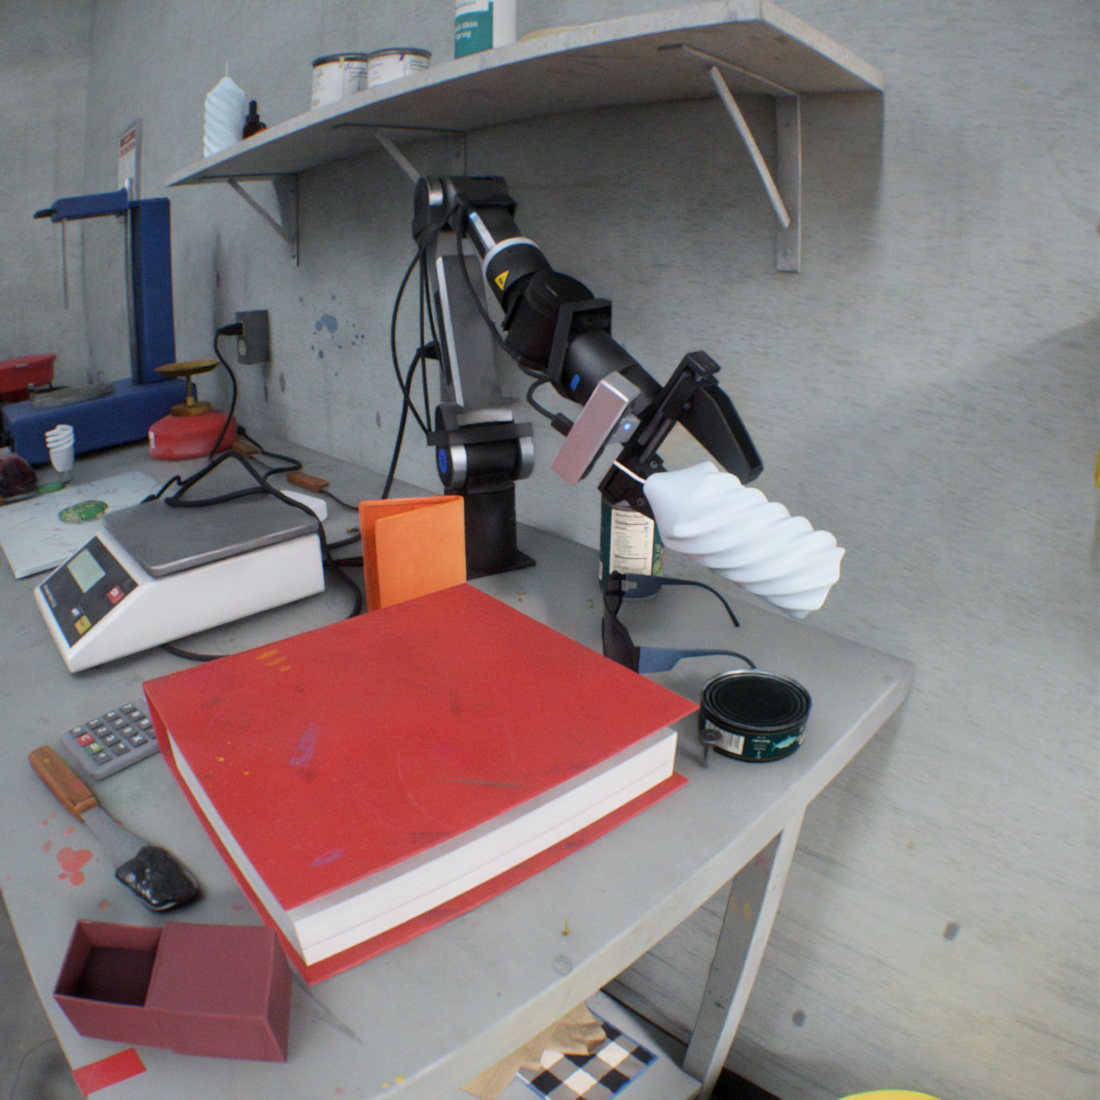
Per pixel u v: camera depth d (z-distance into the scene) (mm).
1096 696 536
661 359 813
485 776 433
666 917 426
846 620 724
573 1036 981
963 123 503
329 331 1288
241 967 312
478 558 861
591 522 949
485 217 729
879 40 527
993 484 580
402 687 523
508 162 893
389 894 385
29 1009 1068
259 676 530
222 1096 274
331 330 1281
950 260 556
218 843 448
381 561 665
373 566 722
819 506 718
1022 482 559
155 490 1139
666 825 481
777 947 880
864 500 681
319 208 1228
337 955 370
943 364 589
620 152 772
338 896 369
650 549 782
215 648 698
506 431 831
